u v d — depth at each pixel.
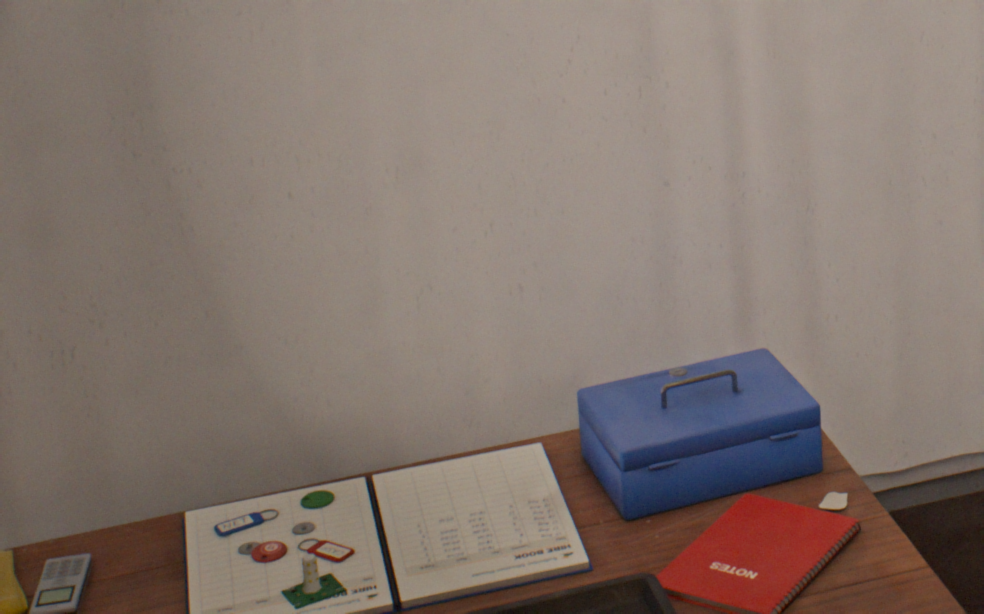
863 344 2.827
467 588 2.273
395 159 2.531
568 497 2.470
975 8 2.755
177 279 2.476
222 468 2.553
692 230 2.697
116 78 2.395
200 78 2.424
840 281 2.794
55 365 2.451
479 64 2.537
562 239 2.637
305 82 2.466
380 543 2.386
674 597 2.250
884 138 2.760
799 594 2.243
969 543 4.096
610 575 2.301
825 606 2.225
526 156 2.592
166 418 2.515
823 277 2.788
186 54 2.411
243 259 2.497
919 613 2.205
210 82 2.431
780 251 2.745
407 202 2.548
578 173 2.621
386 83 2.505
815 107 2.720
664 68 2.633
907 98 2.765
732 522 2.376
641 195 2.654
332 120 2.490
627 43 2.597
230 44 2.433
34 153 2.380
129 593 2.316
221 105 2.443
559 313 2.658
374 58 2.495
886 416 2.864
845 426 2.855
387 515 2.428
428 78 2.526
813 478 2.489
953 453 2.923
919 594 2.240
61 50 2.364
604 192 2.634
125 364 2.478
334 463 2.601
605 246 2.654
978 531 4.138
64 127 2.384
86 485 2.499
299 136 2.483
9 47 2.344
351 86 2.495
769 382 2.536
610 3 2.575
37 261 2.414
